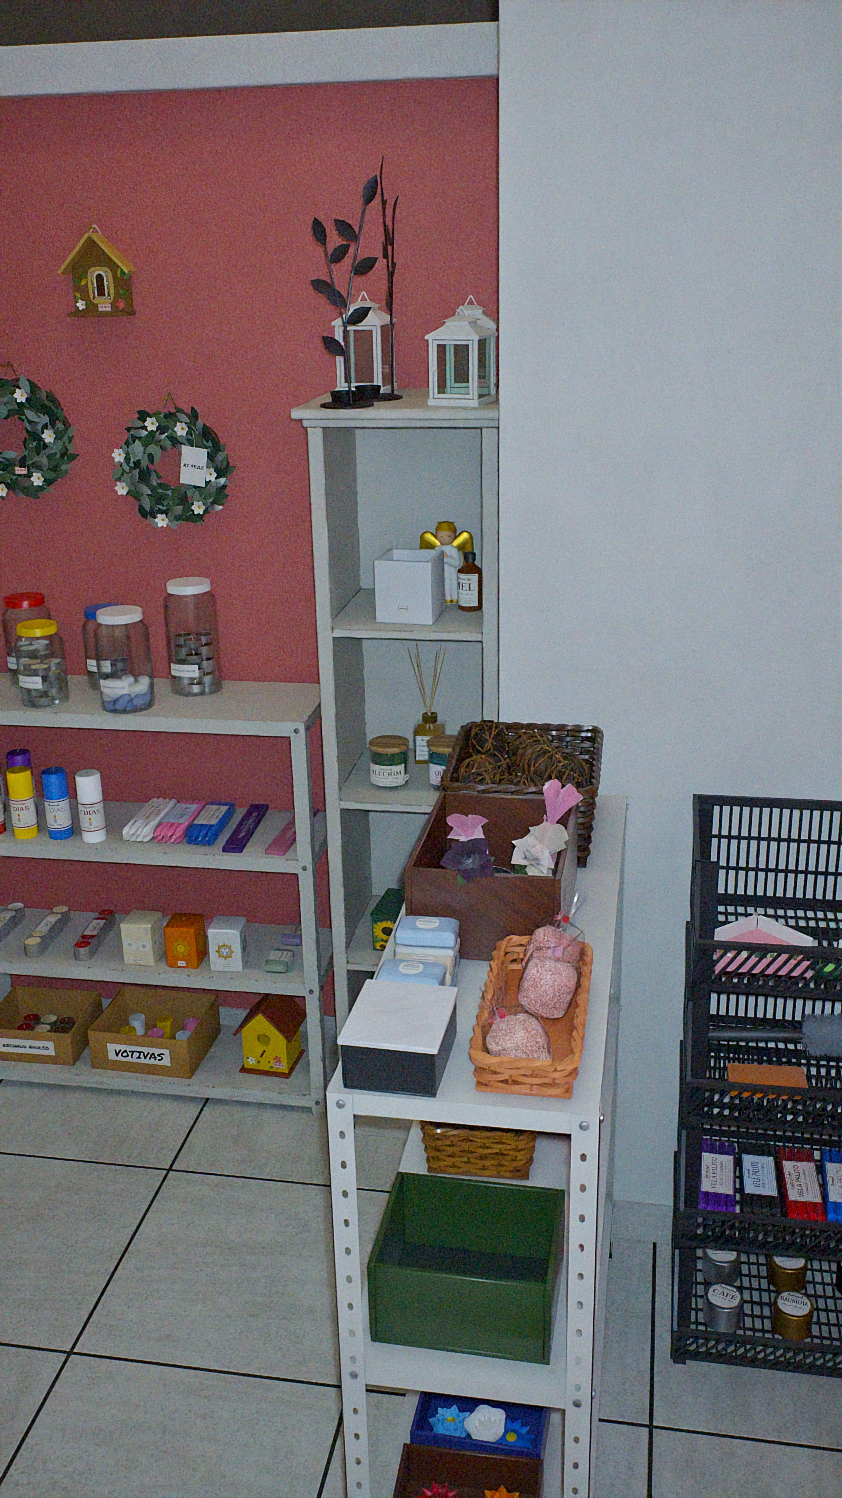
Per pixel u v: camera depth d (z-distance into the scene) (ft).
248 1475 6.955
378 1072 4.838
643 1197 8.427
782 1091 6.519
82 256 8.824
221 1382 7.527
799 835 7.217
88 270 8.849
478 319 7.716
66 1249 8.550
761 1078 7.011
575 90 6.348
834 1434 7.116
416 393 8.421
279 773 9.907
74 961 9.804
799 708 7.180
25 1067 10.168
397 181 8.355
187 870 10.330
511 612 7.276
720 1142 7.714
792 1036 7.367
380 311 8.448
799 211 6.358
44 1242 8.615
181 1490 6.880
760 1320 7.870
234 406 9.023
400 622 8.365
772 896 7.366
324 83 8.142
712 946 6.318
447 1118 4.830
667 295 6.588
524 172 6.510
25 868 10.583
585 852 6.552
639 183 6.438
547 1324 5.214
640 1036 8.036
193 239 8.694
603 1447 7.070
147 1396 7.446
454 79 8.089
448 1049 5.028
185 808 9.716
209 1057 10.240
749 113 6.254
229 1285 8.224
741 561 6.967
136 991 10.598
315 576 8.195
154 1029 10.334
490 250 8.399
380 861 9.929
